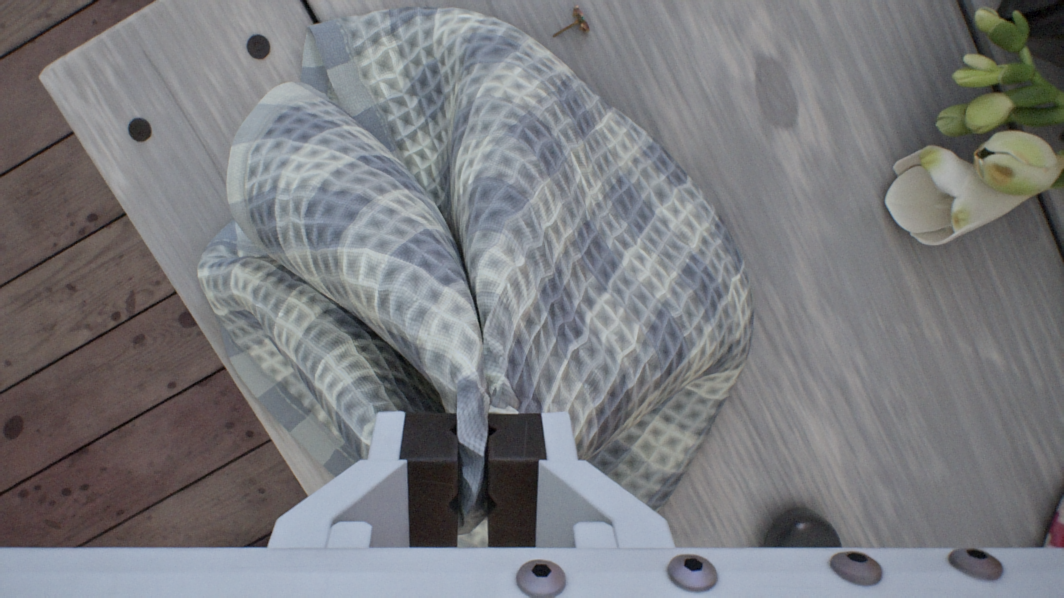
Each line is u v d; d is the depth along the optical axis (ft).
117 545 4.045
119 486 3.986
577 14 0.924
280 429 1.027
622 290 0.744
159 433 3.944
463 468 0.485
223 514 4.037
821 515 1.050
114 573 0.334
